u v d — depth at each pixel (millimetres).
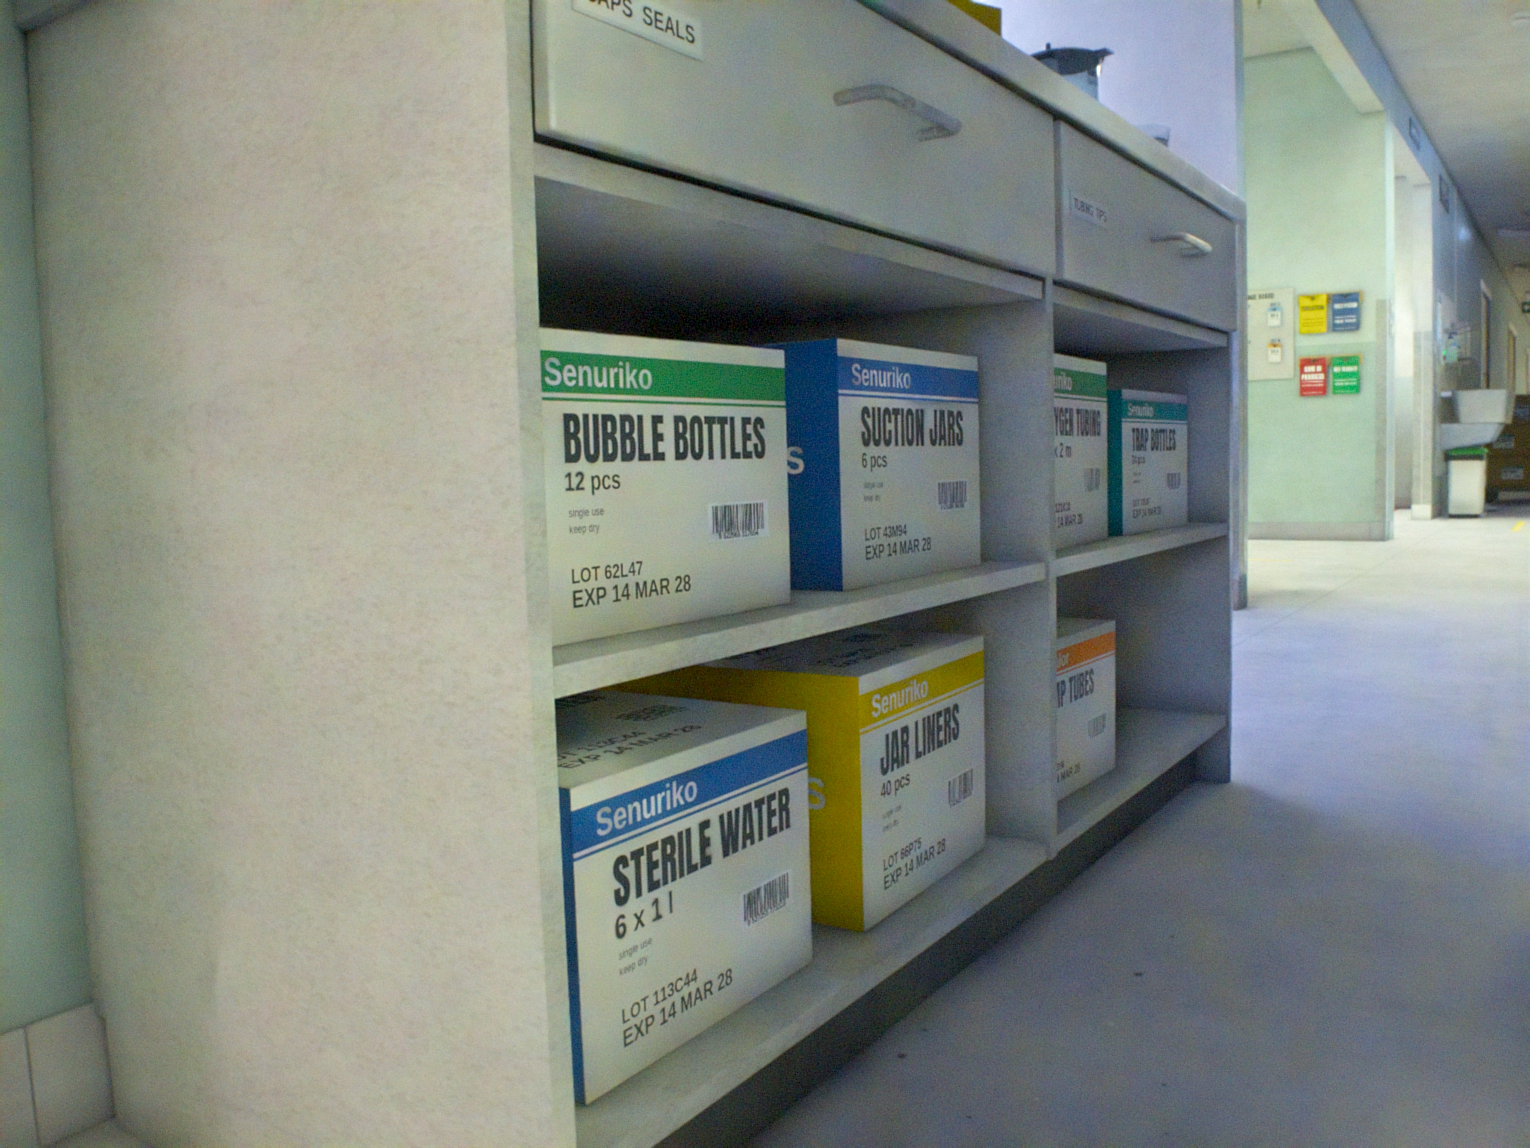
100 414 885
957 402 1204
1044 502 1274
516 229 650
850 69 904
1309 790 1863
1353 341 6752
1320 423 6884
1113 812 1620
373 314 712
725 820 904
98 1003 964
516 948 691
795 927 986
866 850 1069
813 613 909
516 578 666
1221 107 3890
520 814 680
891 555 1101
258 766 812
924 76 1000
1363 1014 1111
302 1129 823
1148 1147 910
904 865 1133
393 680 729
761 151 812
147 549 864
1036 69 1172
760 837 942
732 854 912
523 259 655
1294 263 6884
